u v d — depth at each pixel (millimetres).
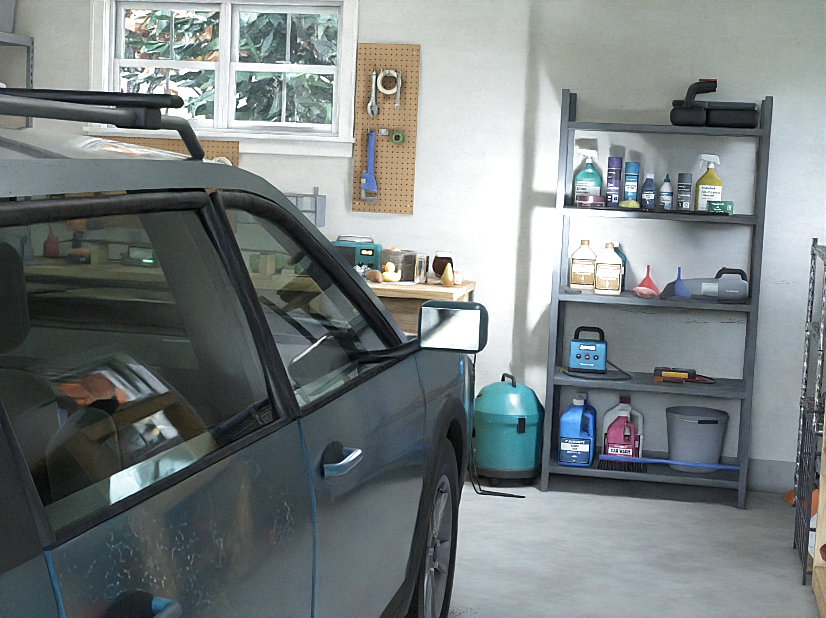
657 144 6693
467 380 4590
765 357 6692
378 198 6944
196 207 2563
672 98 6660
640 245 6752
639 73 6677
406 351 3513
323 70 7017
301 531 2577
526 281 6869
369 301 3397
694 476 6445
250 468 2348
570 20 6714
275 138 6989
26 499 1636
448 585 4412
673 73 6648
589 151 6648
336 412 2895
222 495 2202
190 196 2518
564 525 5961
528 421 6558
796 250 6620
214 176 2705
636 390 6425
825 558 4683
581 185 6655
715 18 6590
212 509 2151
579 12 6702
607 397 6849
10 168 1926
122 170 2292
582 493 6546
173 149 7116
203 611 2064
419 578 3890
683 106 6275
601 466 6502
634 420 6835
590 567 5363
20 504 1620
